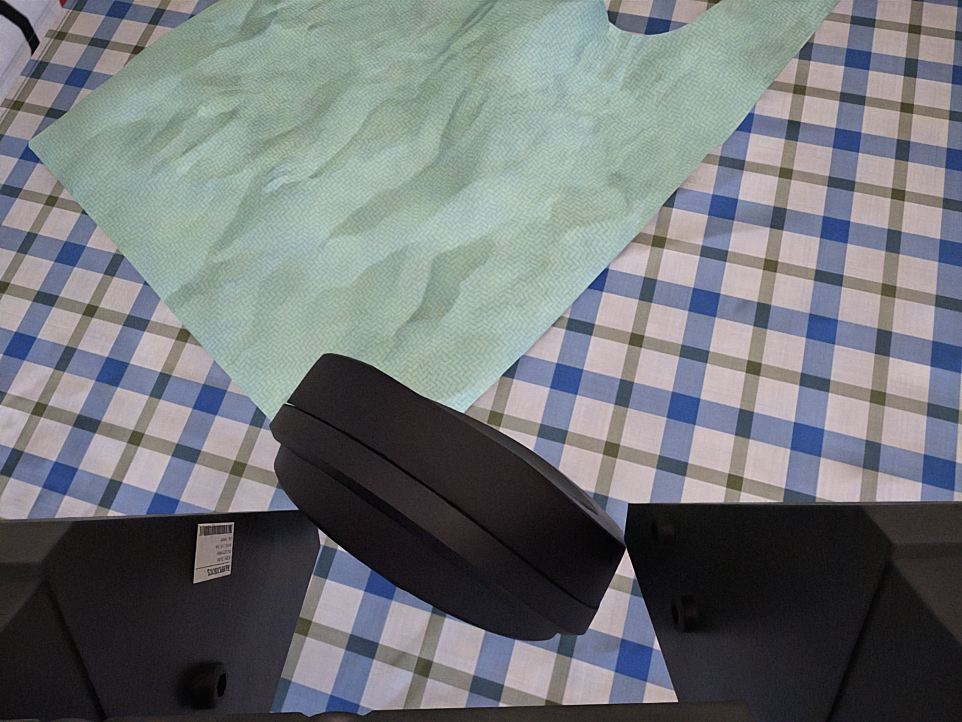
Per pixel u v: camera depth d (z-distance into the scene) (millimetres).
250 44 448
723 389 349
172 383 374
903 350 349
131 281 399
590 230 366
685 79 404
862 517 58
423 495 114
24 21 456
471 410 356
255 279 385
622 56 418
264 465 354
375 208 394
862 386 345
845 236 374
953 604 50
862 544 58
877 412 339
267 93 430
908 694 53
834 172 389
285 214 392
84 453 363
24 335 391
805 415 342
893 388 343
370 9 448
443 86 414
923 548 54
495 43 404
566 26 403
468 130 394
